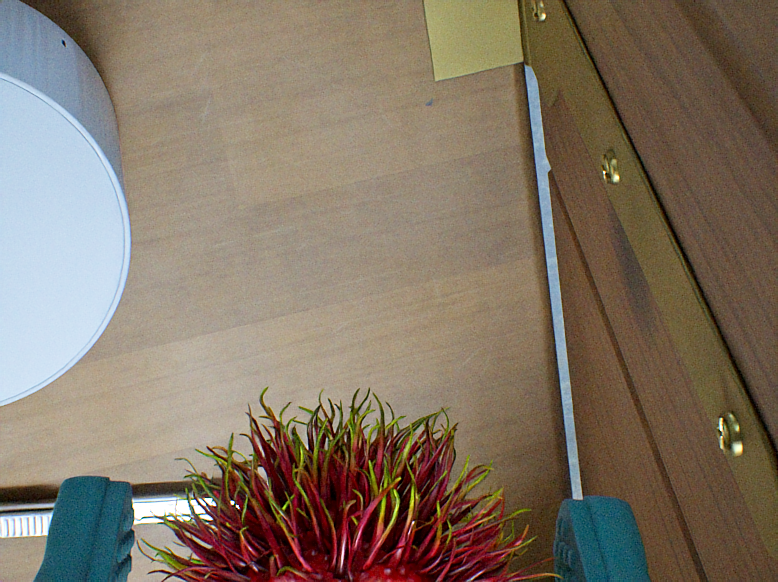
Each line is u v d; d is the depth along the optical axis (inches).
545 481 23.13
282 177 19.86
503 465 22.82
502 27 19.40
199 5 18.54
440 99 19.77
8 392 17.53
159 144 19.31
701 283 11.61
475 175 20.40
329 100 19.48
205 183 19.69
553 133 19.00
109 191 16.59
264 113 19.39
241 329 20.83
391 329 21.30
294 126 19.55
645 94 12.53
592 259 17.46
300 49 19.07
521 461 22.85
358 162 19.97
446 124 19.96
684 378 13.00
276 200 20.01
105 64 18.67
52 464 21.28
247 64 19.03
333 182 20.04
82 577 9.08
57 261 16.80
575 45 15.47
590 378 19.58
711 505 12.75
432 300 21.20
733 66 9.67
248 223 20.09
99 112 17.21
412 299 21.13
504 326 21.64
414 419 22.11
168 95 19.02
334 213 20.26
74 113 16.22
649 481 16.02
